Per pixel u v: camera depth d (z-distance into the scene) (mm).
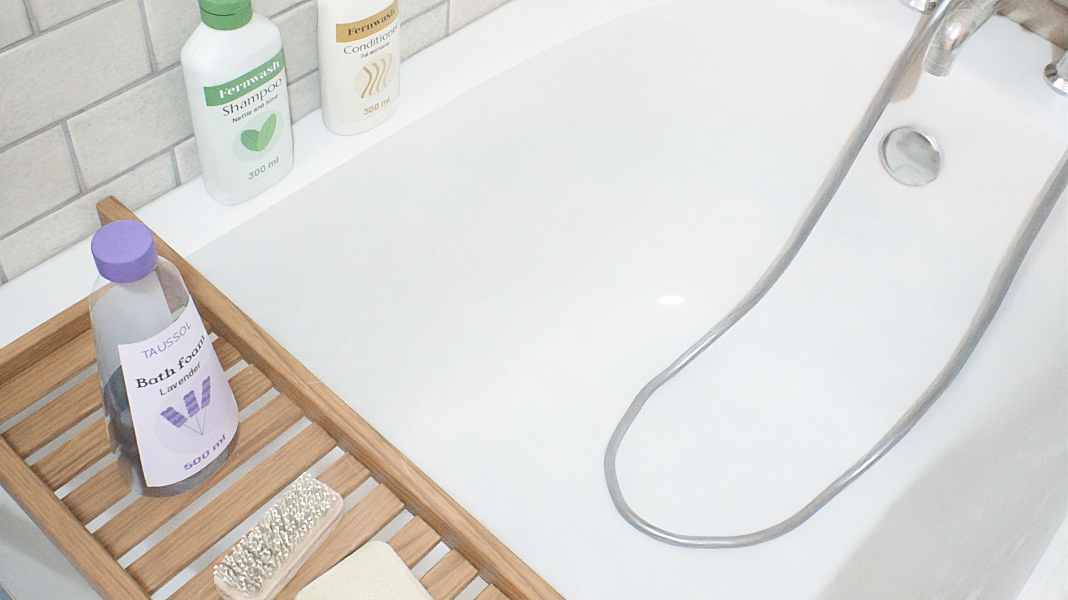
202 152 881
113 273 595
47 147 807
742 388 1381
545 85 1141
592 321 1411
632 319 1424
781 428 1351
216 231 906
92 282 854
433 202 1111
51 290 844
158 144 890
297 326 1049
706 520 1266
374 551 689
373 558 686
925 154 1201
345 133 984
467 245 1203
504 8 1137
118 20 791
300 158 965
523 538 1226
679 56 1247
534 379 1355
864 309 1338
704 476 1302
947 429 1276
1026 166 1145
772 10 1230
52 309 834
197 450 713
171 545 713
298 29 937
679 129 1324
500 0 1141
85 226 880
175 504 732
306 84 985
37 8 735
